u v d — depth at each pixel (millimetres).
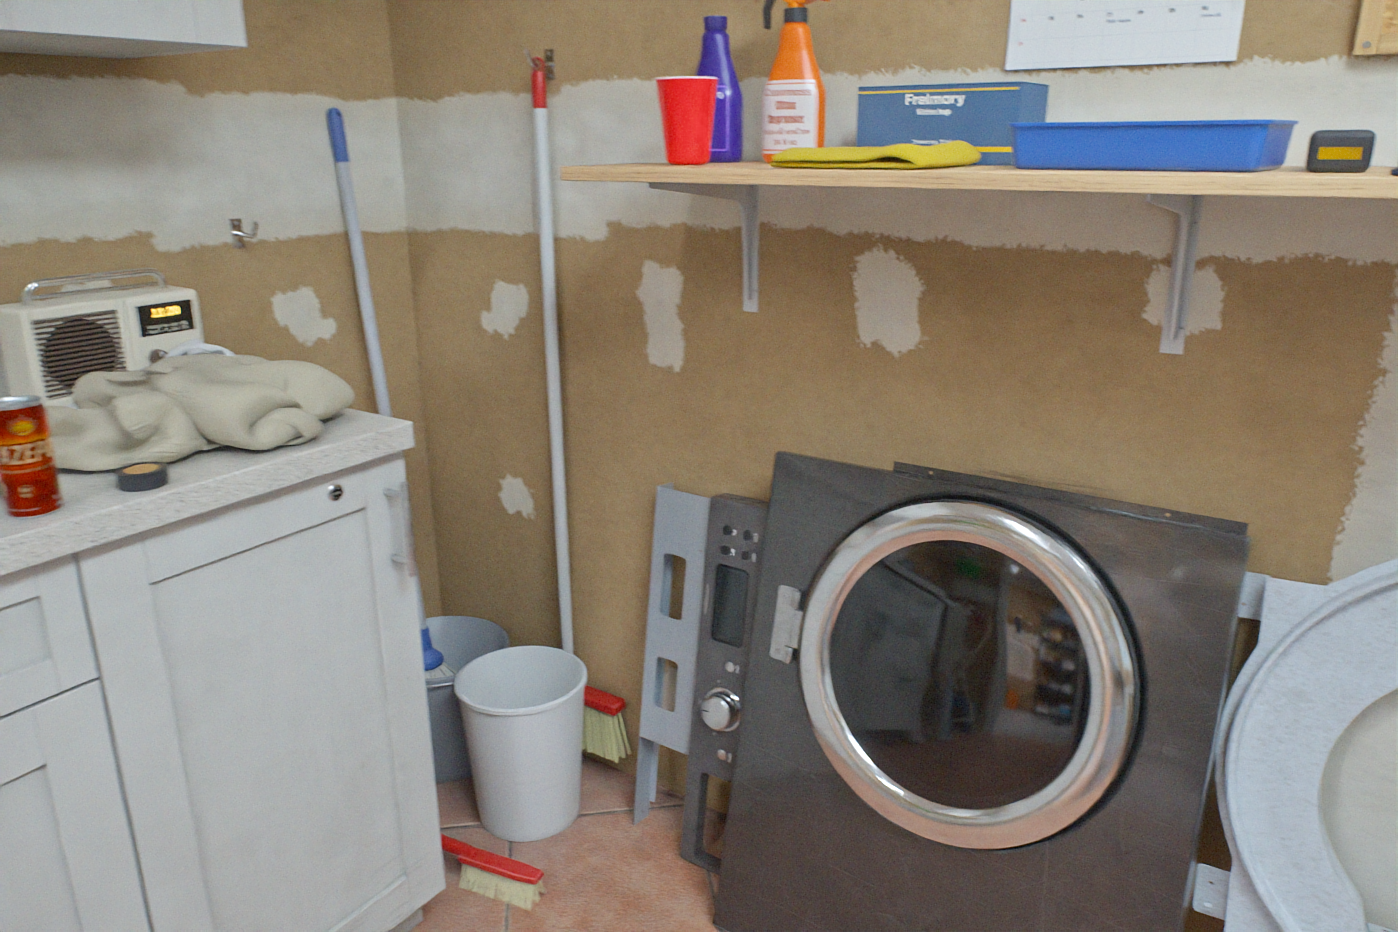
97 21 1264
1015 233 1429
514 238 1955
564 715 1892
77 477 1205
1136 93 1301
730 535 1754
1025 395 1479
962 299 1496
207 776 1292
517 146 1894
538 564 2148
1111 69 1311
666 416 1858
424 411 2229
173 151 1693
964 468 1560
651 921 1749
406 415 2193
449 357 2141
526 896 1808
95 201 1605
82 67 1559
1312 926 1325
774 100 1441
